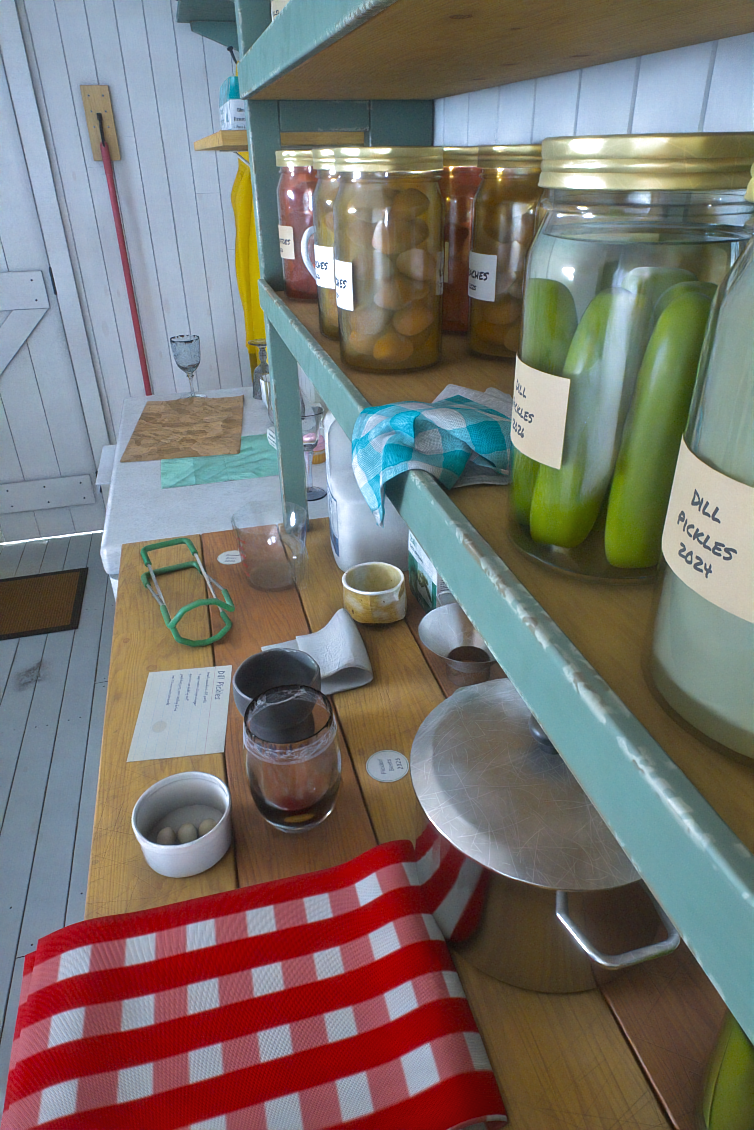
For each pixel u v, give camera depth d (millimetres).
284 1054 505
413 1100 475
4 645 2439
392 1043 507
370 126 956
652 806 201
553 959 521
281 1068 498
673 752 231
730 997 178
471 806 523
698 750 231
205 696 851
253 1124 469
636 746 208
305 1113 474
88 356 2777
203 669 896
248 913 596
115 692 861
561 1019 530
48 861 1688
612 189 247
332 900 605
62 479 2991
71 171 2499
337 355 691
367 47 474
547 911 496
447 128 933
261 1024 523
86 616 2587
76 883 1635
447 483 398
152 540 1201
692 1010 534
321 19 439
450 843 510
